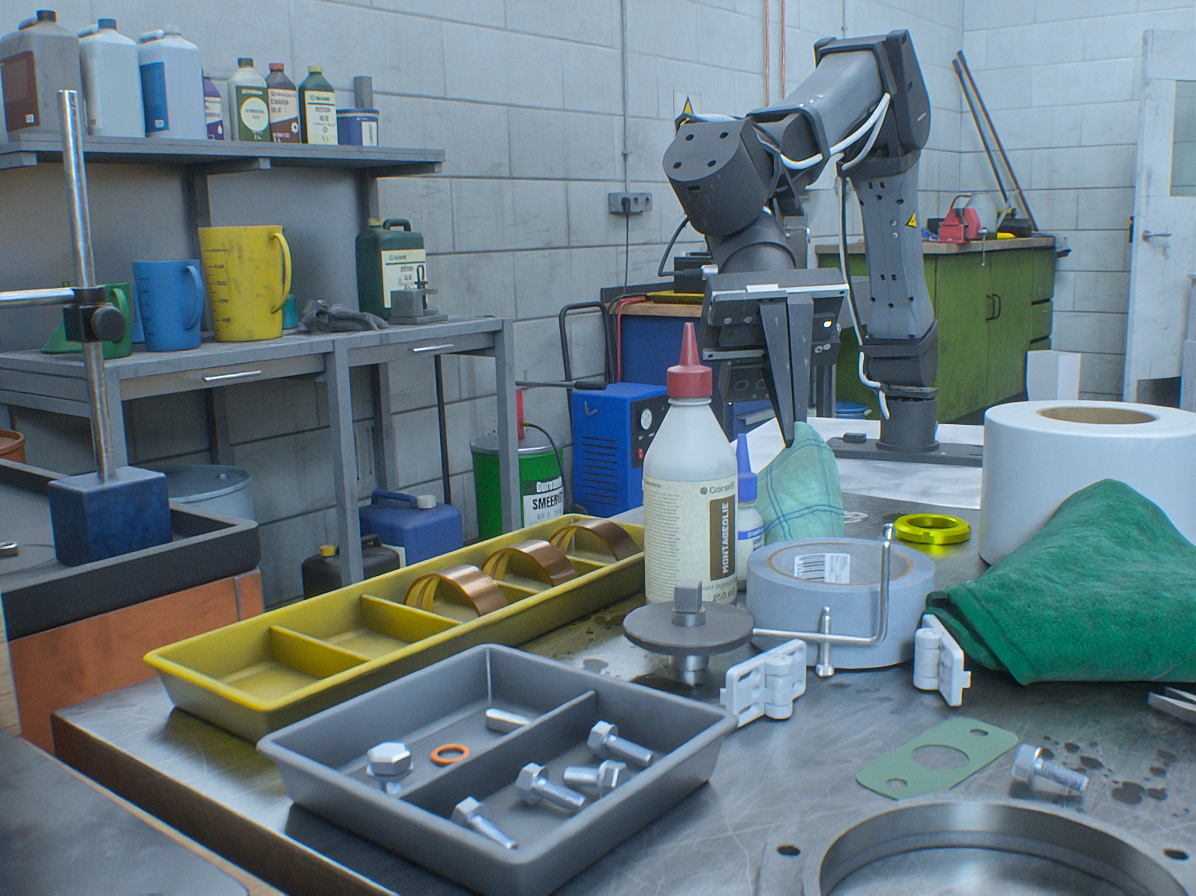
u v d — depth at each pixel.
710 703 0.579
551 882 0.410
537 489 3.556
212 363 2.401
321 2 3.201
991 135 6.966
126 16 2.746
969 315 5.720
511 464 3.186
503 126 3.841
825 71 0.990
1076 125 6.638
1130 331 5.884
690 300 4.164
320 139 2.984
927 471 1.173
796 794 0.483
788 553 0.691
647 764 0.501
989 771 0.497
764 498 0.776
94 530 0.695
